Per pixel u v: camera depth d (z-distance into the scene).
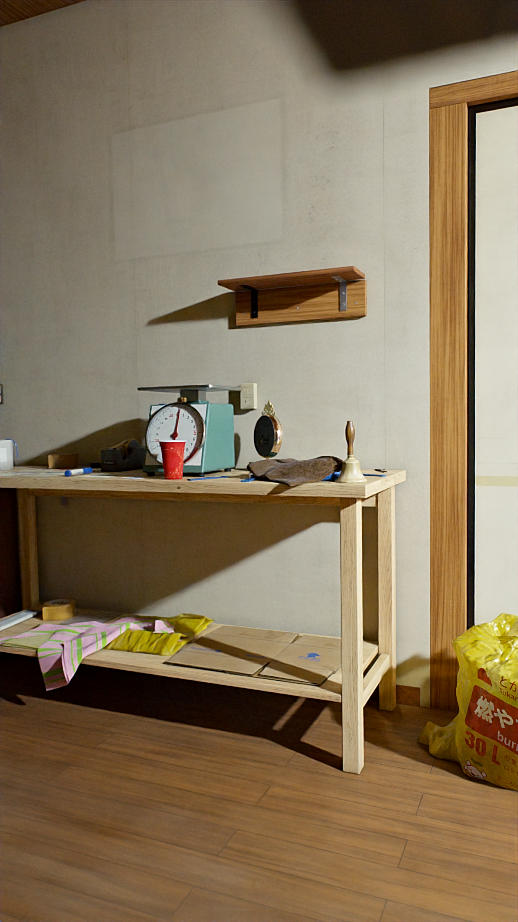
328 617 2.296
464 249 2.048
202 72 2.339
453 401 2.090
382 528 2.130
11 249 2.711
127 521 2.584
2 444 2.451
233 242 2.338
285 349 2.291
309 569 2.311
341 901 1.314
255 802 1.659
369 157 2.139
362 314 2.162
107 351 2.567
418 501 2.152
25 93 2.633
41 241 2.651
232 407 2.207
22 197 2.672
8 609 2.742
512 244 2.028
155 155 2.432
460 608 2.124
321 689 1.824
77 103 2.544
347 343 2.207
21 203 2.676
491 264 2.055
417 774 1.776
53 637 2.275
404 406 2.149
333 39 0.118
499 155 2.025
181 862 1.439
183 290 2.425
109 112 2.493
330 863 1.427
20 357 2.730
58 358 2.658
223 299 2.367
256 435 2.272
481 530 2.118
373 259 2.155
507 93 1.973
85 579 2.679
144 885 1.369
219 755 1.895
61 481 2.054
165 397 2.483
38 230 2.653
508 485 2.079
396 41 0.119
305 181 2.224
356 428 2.214
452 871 1.395
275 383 2.313
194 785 1.742
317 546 2.294
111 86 2.483
